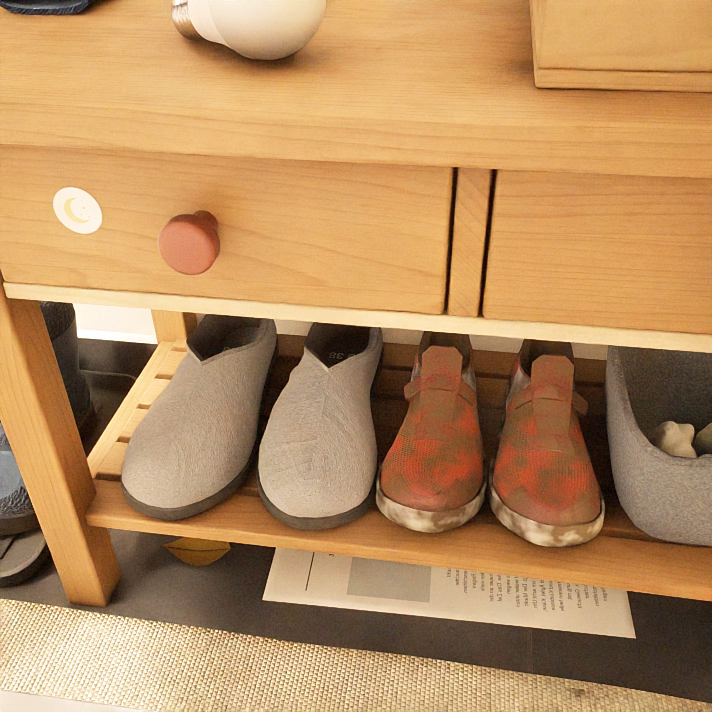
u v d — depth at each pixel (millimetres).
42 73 407
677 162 340
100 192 439
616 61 362
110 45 449
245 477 651
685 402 721
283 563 721
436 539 601
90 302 489
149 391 754
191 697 609
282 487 599
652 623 665
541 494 579
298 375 670
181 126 368
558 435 609
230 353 683
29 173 439
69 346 772
